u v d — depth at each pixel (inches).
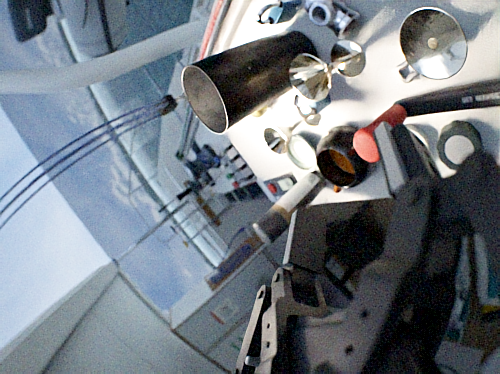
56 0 20.16
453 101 6.55
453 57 3.95
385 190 14.66
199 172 41.48
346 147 12.57
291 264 4.16
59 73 17.38
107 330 41.50
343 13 7.68
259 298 4.43
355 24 8.56
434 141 9.41
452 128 7.45
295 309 3.25
